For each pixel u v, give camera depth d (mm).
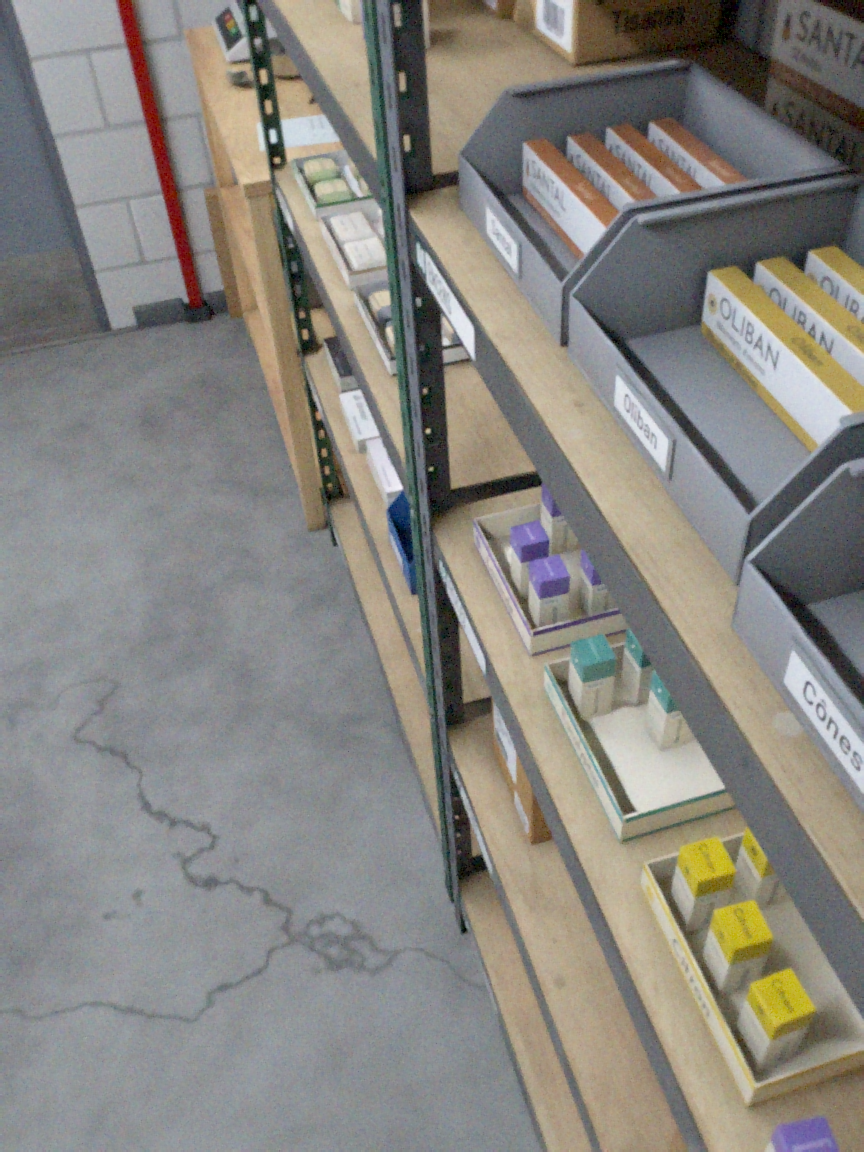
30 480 2712
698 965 755
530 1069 1460
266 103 2196
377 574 2206
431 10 1272
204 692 2154
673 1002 739
